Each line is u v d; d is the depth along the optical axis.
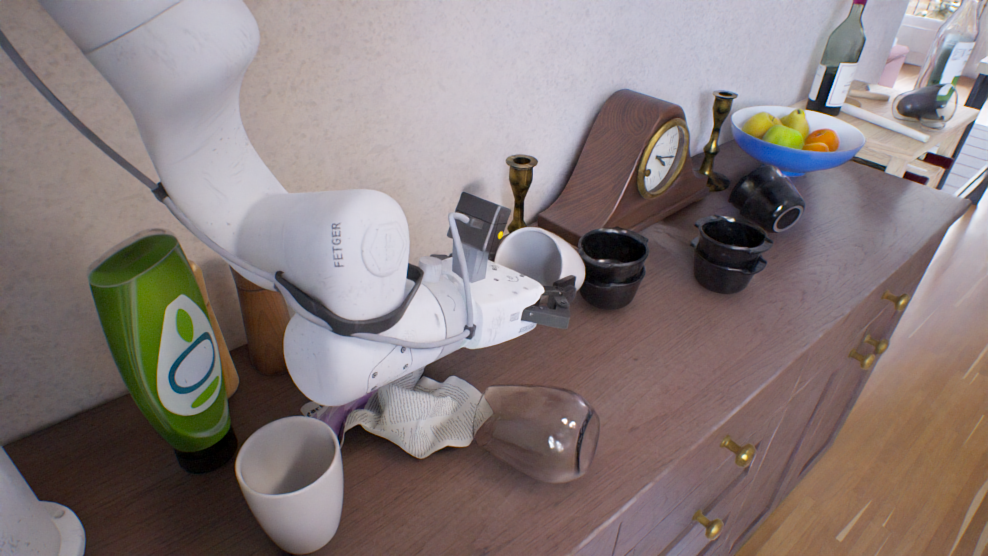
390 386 0.619
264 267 0.413
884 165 1.295
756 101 1.363
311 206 0.390
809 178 1.179
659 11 0.990
